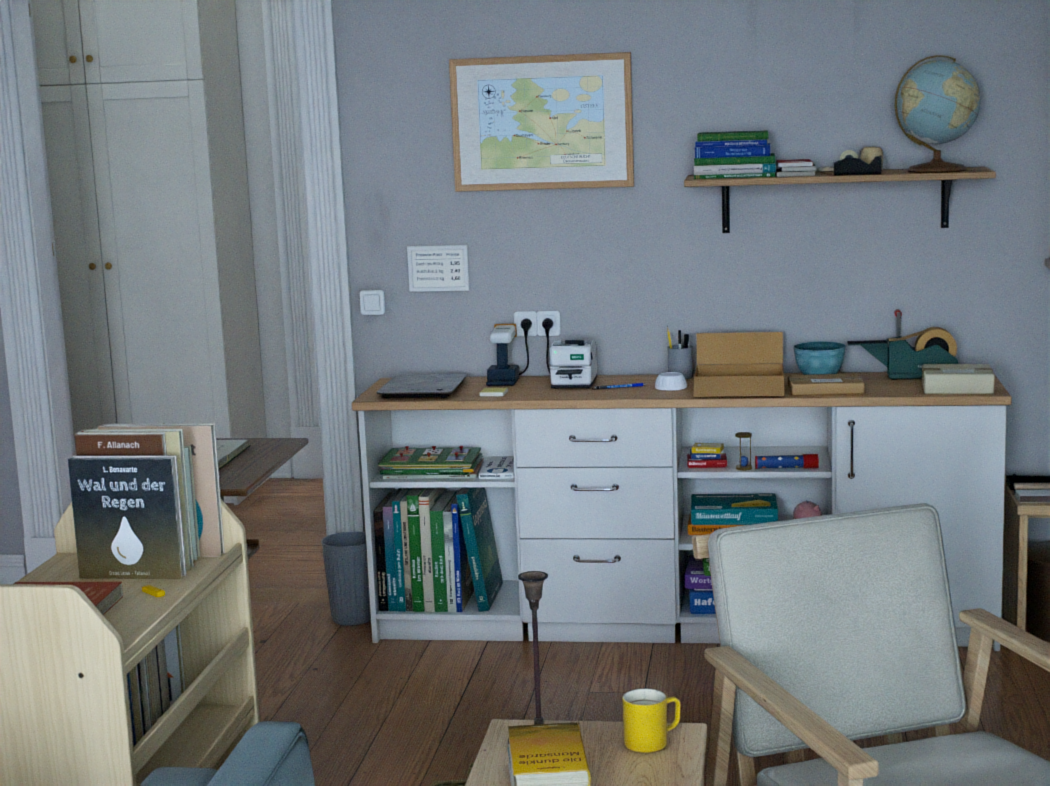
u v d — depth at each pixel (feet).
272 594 18.736
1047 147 16.255
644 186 16.897
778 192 16.717
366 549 17.425
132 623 9.306
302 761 7.701
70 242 22.229
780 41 16.404
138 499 10.022
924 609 11.623
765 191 16.734
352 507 18.029
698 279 17.019
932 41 16.199
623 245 17.055
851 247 16.729
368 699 15.471
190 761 9.967
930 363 16.357
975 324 16.715
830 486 16.371
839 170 15.872
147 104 21.675
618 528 16.303
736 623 11.251
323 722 14.962
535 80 16.779
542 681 15.754
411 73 16.993
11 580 18.805
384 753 14.226
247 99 23.137
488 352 17.499
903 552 11.617
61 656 8.593
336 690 15.730
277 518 21.967
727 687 10.993
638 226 16.992
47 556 18.626
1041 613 16.259
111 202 22.010
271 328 23.793
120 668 8.561
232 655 10.383
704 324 17.108
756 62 16.480
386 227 17.372
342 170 17.269
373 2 16.896
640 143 16.811
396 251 17.411
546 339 17.380
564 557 16.446
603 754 9.756
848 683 11.382
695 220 16.896
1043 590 16.175
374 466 16.924
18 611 8.574
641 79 16.675
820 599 11.416
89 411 22.705
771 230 16.808
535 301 17.311
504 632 16.897
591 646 16.653
